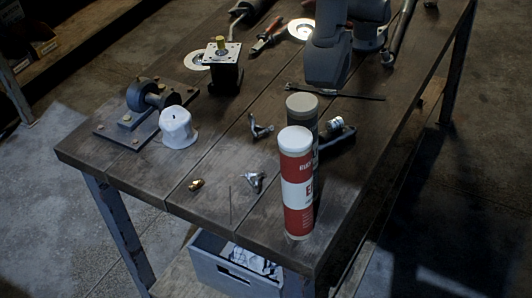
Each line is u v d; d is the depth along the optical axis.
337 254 1.655
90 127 1.222
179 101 1.185
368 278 1.827
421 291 1.773
